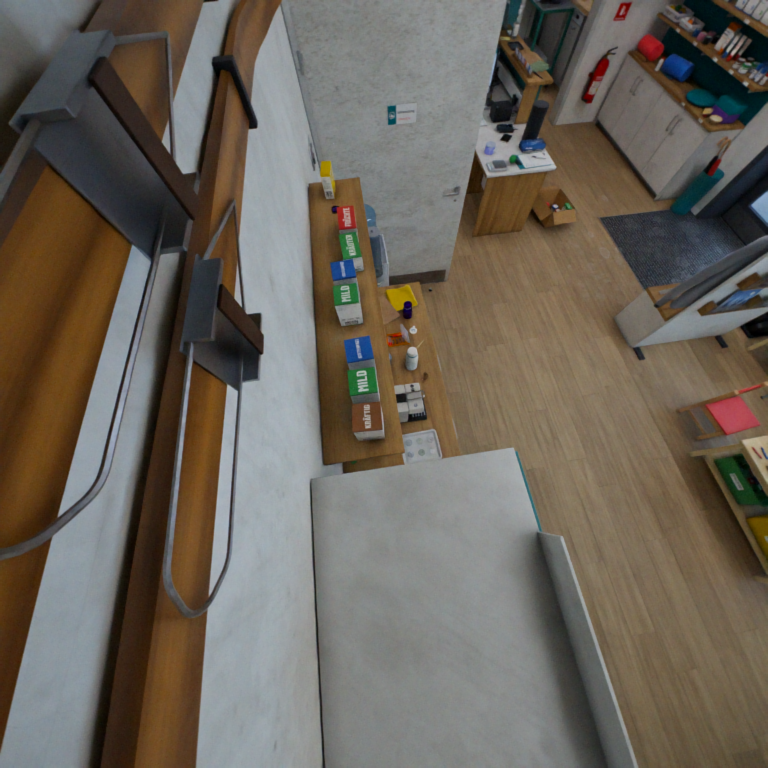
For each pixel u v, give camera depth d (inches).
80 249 7.01
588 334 114.66
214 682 11.05
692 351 110.73
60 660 6.38
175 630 8.24
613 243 133.09
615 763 18.53
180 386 10.30
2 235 5.54
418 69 61.66
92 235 7.37
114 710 6.80
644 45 135.14
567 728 20.28
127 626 7.47
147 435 9.79
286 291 29.12
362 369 32.32
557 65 180.80
